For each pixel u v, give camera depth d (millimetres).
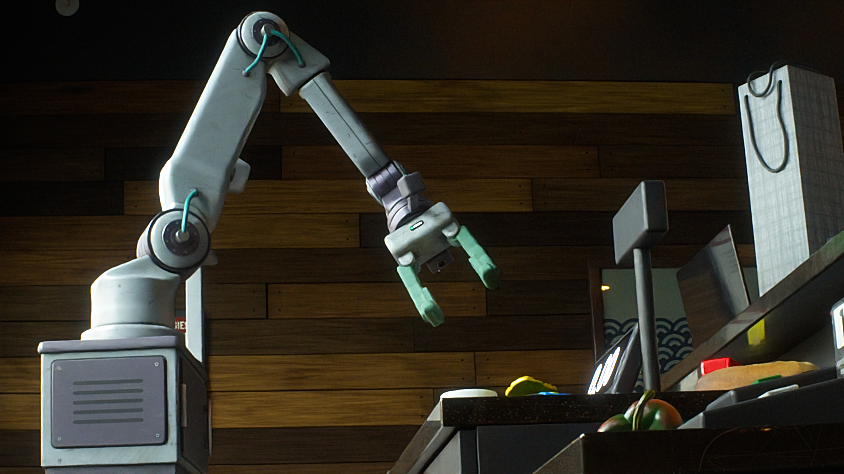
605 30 4934
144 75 4712
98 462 1810
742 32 4993
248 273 4598
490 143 4794
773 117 2307
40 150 4613
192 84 4724
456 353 4610
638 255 2168
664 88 4913
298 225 4655
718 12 5000
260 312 4570
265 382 4520
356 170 4719
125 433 1815
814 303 2089
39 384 4437
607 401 1671
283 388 4522
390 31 4844
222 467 4444
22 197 4575
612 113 4870
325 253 4642
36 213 4568
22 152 4605
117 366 1835
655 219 2102
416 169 4742
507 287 4679
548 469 1126
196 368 1957
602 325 4654
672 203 4812
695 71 4936
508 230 4731
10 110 4634
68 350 1841
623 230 2209
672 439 1033
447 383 4584
